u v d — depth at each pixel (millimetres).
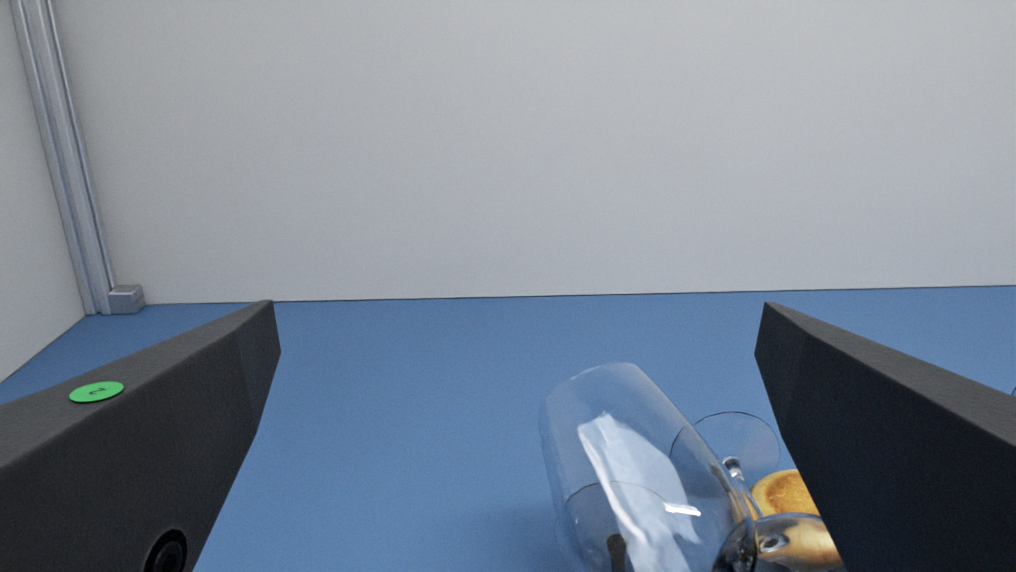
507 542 409
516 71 685
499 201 738
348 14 657
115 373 74
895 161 739
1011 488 57
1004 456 58
